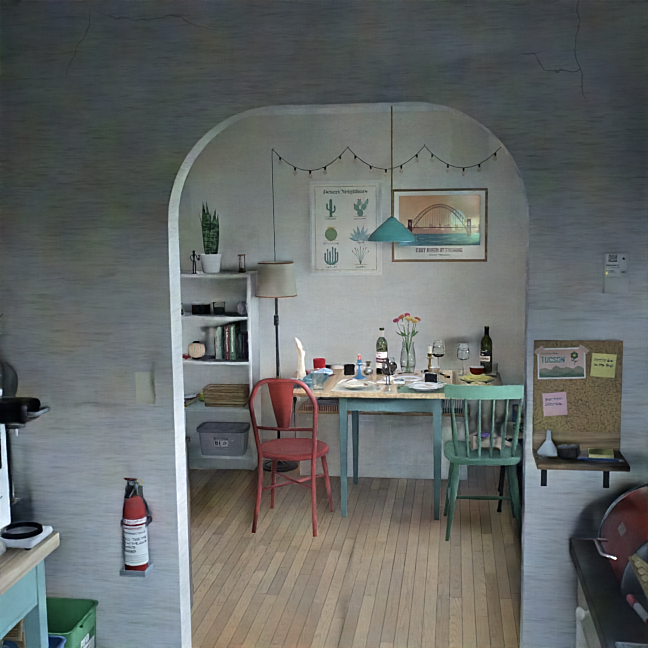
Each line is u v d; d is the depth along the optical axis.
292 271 6.398
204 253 6.698
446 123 6.348
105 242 3.253
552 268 3.053
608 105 2.964
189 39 3.122
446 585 4.552
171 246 3.254
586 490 3.129
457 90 3.023
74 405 3.346
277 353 6.511
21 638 2.763
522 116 3.005
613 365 3.051
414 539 5.176
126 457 3.343
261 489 5.301
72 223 3.260
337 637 4.023
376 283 6.553
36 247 3.290
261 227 6.616
